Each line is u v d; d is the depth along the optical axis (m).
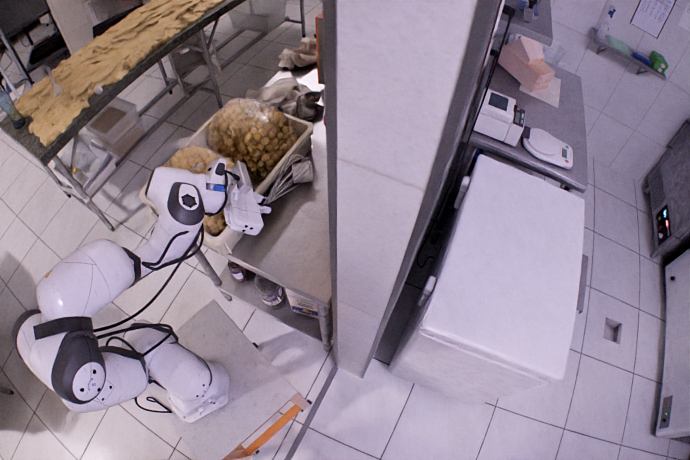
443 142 0.370
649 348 1.664
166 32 1.874
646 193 2.310
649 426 1.403
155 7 2.093
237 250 1.083
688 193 1.624
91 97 1.579
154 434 1.482
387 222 0.539
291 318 1.623
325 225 1.132
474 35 0.260
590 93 2.118
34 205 2.235
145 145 2.526
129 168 2.404
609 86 1.987
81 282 0.468
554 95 1.512
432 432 1.530
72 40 3.089
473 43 0.266
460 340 0.941
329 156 0.476
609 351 1.685
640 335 1.717
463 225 1.134
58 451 1.348
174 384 0.694
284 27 3.437
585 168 1.260
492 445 1.475
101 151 2.024
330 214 0.591
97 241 0.534
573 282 1.020
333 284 0.830
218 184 0.807
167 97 2.838
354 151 0.449
